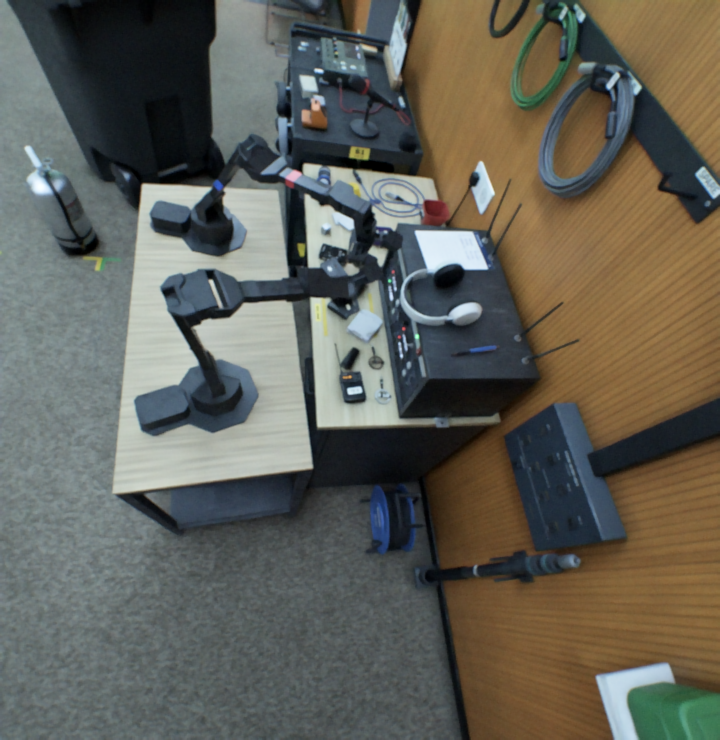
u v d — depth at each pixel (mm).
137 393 1069
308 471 1089
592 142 919
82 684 1352
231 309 742
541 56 1095
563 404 950
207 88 2159
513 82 1220
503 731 1243
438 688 1546
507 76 1251
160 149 2309
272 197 1533
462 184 1536
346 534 1748
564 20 953
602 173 861
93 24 1622
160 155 2341
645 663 780
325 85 1854
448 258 1169
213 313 731
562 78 1015
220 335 1203
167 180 2501
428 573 1631
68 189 1887
